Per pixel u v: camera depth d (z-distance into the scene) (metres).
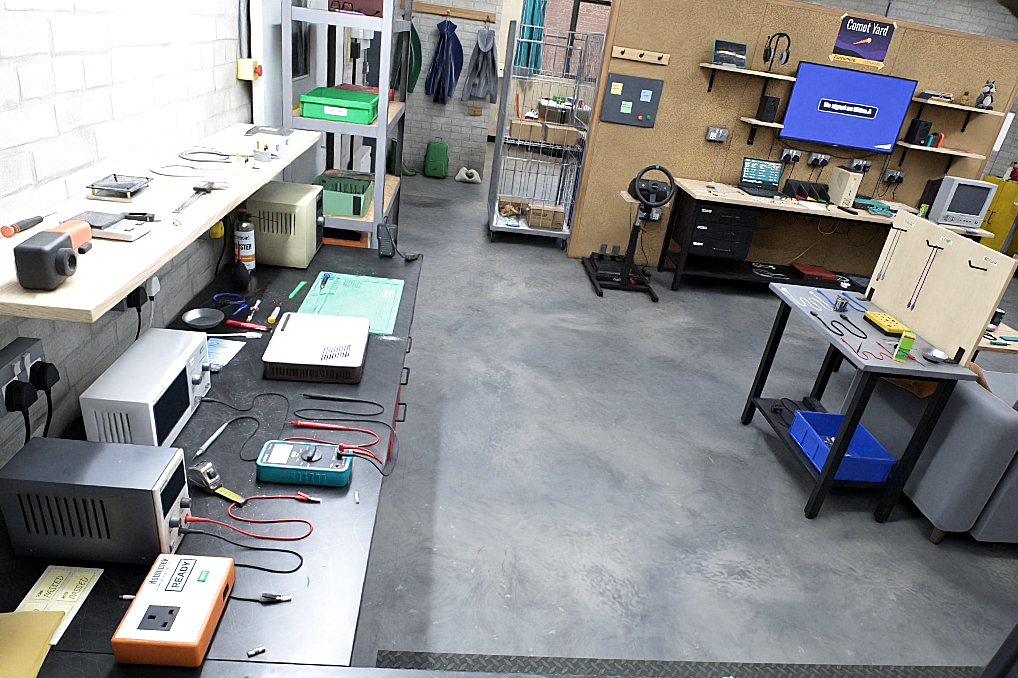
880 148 4.917
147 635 0.886
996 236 7.080
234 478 1.281
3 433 1.165
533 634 1.929
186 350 1.401
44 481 0.967
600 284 4.708
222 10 2.029
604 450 2.856
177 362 1.352
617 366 3.617
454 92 7.027
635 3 4.454
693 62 4.651
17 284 0.921
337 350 1.697
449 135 7.233
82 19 1.281
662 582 2.188
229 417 1.462
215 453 1.342
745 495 2.693
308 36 2.950
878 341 2.458
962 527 2.455
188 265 1.972
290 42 2.304
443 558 2.156
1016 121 7.447
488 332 3.791
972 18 6.964
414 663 1.787
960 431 2.404
